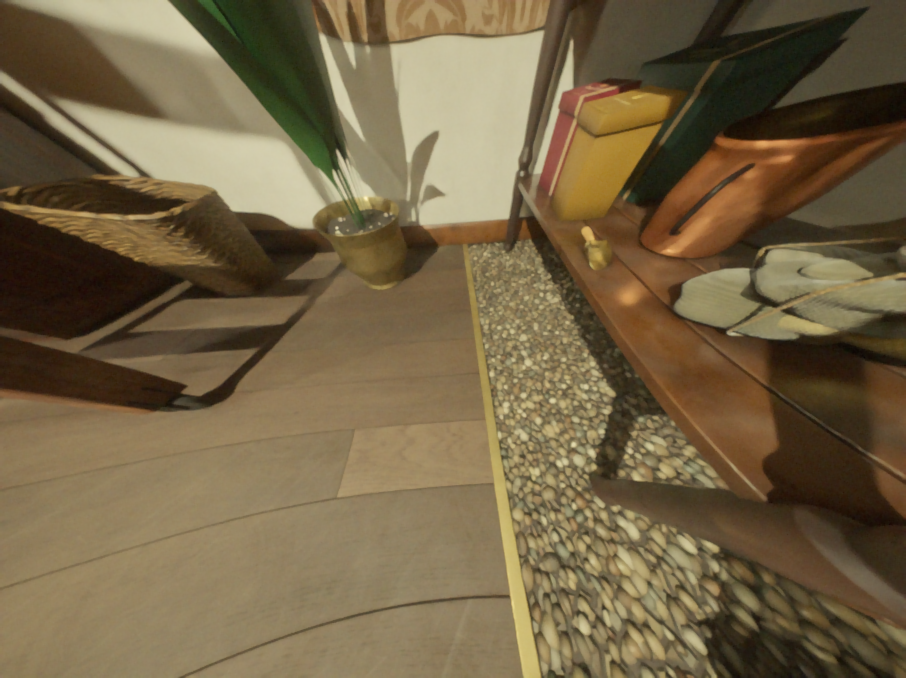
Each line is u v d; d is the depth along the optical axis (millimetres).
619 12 574
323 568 374
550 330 653
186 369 621
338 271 882
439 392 537
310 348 643
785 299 250
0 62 662
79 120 711
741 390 256
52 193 635
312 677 330
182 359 641
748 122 359
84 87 666
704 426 234
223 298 798
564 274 807
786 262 278
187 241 623
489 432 474
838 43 466
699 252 382
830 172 302
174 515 437
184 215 610
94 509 459
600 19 574
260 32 365
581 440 466
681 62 468
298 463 460
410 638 334
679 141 462
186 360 639
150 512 445
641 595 355
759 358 278
